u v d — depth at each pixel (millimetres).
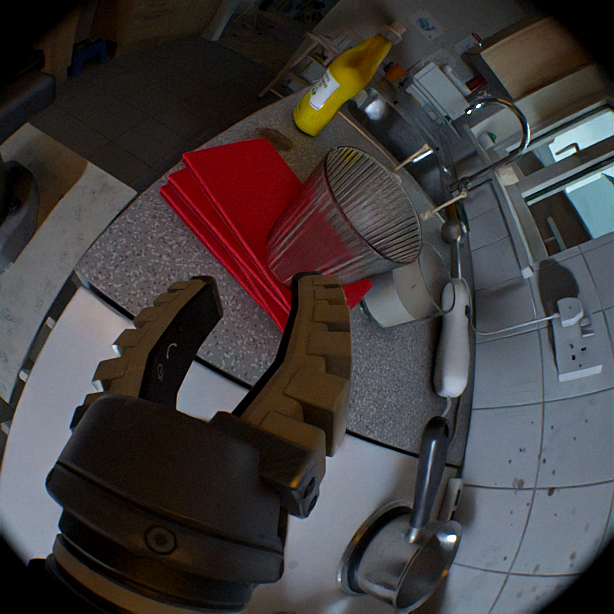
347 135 415
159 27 972
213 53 1560
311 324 74
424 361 352
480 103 431
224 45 1684
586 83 337
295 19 3456
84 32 579
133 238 173
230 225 189
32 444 89
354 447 247
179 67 1297
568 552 93
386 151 491
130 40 873
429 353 365
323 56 1378
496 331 413
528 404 324
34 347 590
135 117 1035
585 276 308
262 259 194
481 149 780
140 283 170
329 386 53
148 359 65
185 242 199
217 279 209
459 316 370
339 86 256
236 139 260
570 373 255
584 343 249
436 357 361
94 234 249
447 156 923
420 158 834
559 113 589
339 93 268
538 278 418
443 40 1129
